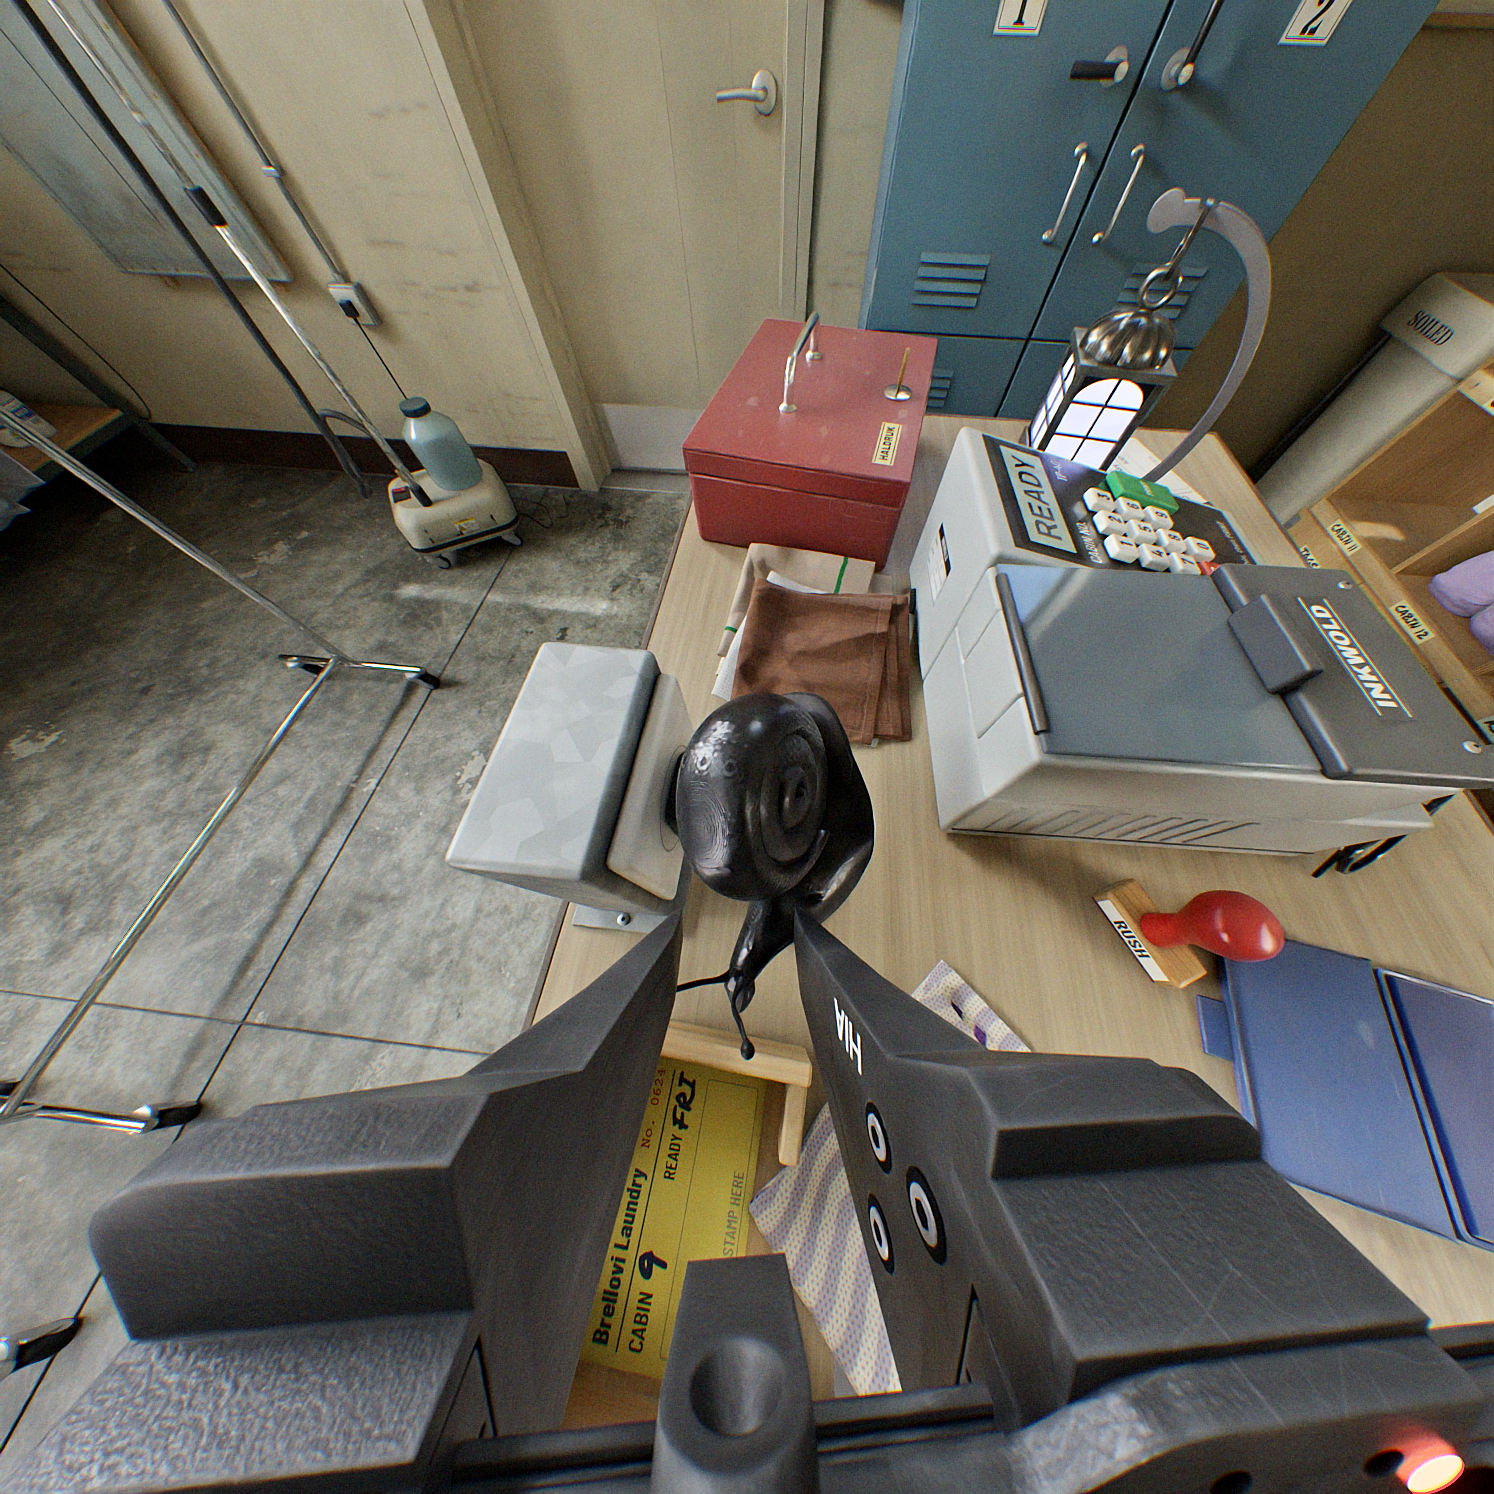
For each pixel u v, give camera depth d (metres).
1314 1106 0.203
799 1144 0.179
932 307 0.983
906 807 0.278
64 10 0.712
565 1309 0.056
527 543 1.759
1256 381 1.370
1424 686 0.177
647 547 1.755
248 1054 0.953
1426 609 1.060
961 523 0.261
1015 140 0.777
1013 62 0.711
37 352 1.649
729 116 1.117
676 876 0.212
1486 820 0.278
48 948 1.046
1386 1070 0.206
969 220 0.864
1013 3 0.667
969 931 0.243
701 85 1.080
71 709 1.365
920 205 0.854
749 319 1.472
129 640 1.499
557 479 1.900
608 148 1.181
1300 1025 0.218
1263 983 0.228
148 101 1.061
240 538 1.755
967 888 0.254
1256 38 0.672
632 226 1.307
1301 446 1.397
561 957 0.235
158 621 1.541
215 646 1.491
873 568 0.360
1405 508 1.251
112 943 1.053
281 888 1.119
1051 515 0.244
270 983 1.018
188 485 1.917
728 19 1.000
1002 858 0.263
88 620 1.540
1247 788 0.177
